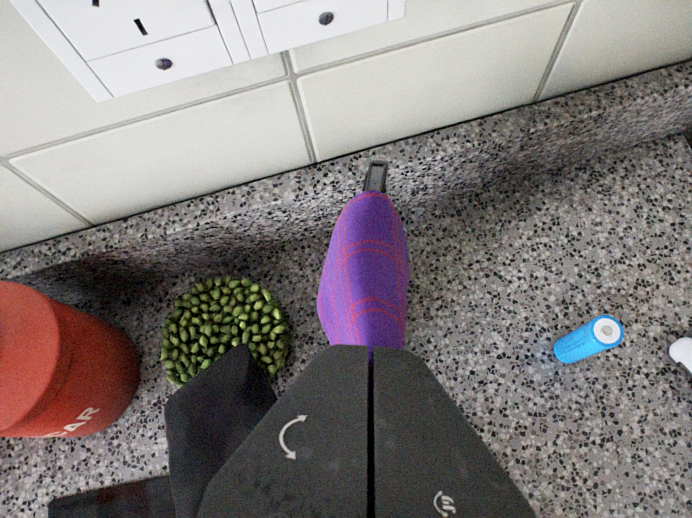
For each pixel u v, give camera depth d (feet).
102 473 1.157
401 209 1.282
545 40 0.929
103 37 0.531
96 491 1.140
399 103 0.991
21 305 0.930
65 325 0.947
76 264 1.095
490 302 1.209
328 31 0.609
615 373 1.137
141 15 0.519
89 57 0.549
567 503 1.065
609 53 1.019
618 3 0.886
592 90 1.101
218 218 1.078
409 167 1.089
